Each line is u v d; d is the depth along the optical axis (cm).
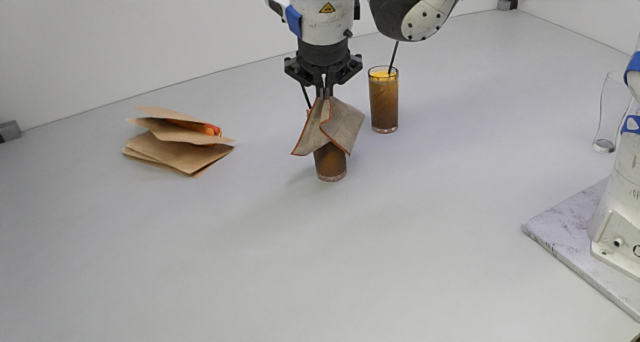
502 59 150.8
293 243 83.4
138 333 66.4
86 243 79.7
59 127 110.7
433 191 96.7
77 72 111.2
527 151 109.8
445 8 57.7
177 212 87.8
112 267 75.9
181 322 68.7
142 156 98.7
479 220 90.7
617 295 75.8
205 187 94.2
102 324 66.8
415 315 73.1
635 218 76.7
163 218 86.3
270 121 115.1
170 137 92.6
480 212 92.5
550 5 180.9
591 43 168.4
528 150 110.2
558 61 152.6
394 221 89.3
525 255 84.2
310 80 78.2
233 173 98.2
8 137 104.5
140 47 118.8
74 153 101.8
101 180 94.3
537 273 81.0
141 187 93.1
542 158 108.0
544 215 90.2
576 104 129.6
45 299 69.2
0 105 102.9
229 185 95.0
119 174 96.2
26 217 83.9
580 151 111.2
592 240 84.0
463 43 159.9
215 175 97.4
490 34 168.3
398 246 84.3
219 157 101.3
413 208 92.4
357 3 75.0
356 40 158.3
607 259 80.7
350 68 76.8
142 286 73.3
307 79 77.6
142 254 78.8
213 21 128.3
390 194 95.3
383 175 100.0
